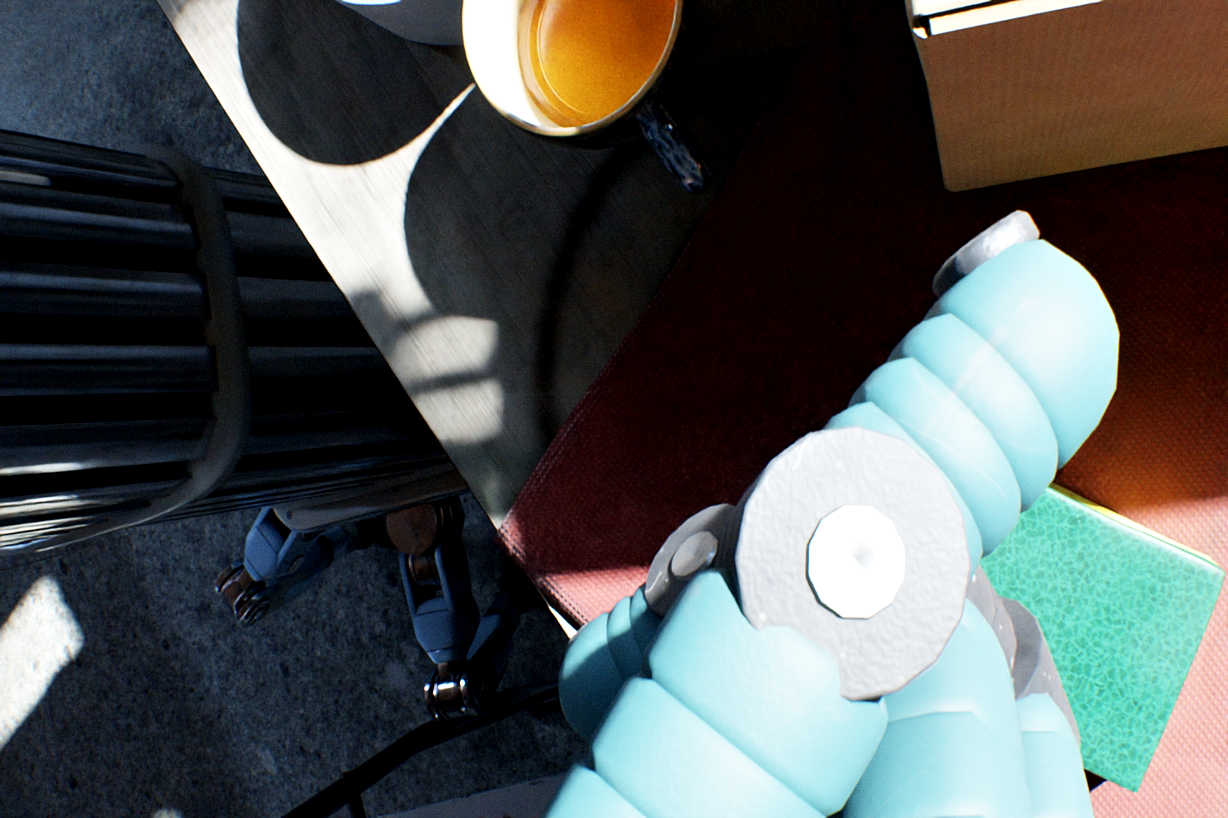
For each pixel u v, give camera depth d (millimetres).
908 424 64
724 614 61
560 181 342
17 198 614
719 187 324
